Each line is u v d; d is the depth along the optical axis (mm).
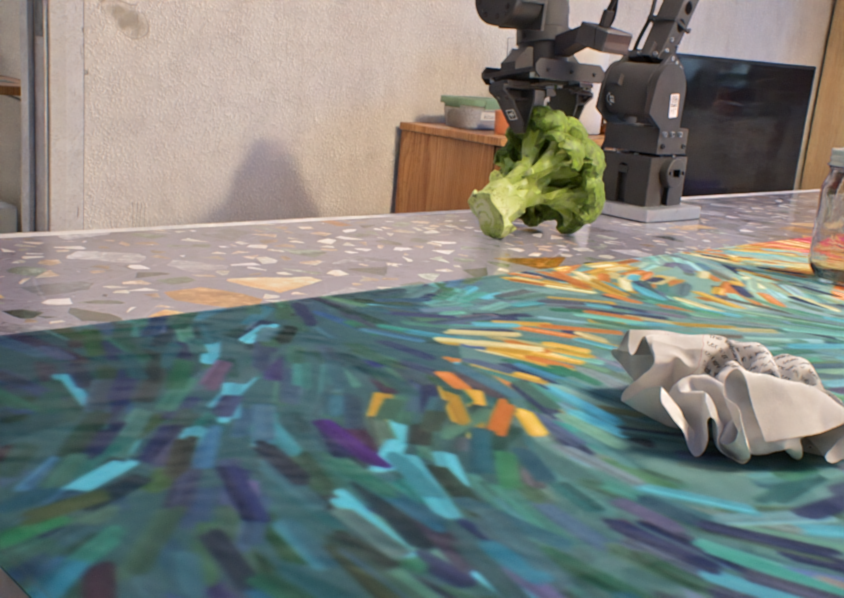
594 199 1129
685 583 389
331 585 363
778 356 595
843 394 648
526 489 458
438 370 619
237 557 377
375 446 491
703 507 458
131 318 676
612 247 1116
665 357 550
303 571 371
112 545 379
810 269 1081
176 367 582
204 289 770
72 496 415
